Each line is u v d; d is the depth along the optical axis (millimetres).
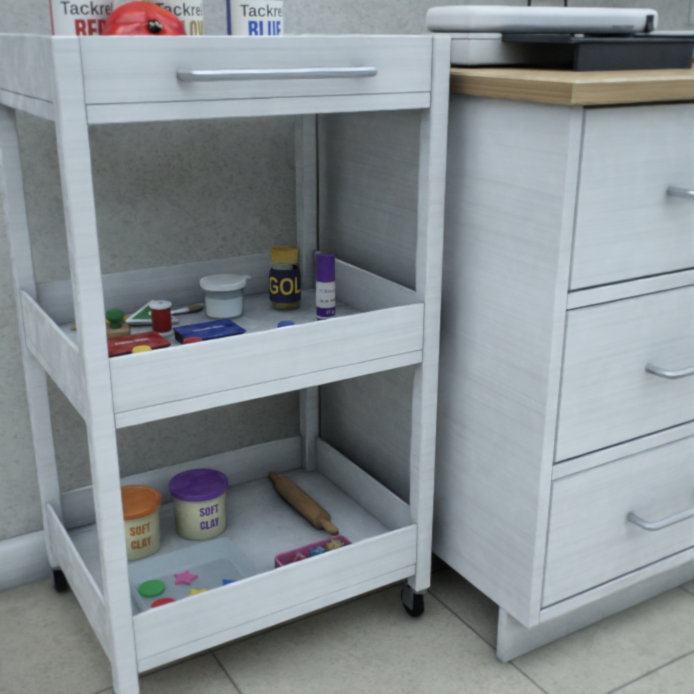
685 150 1020
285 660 1185
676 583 1341
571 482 1085
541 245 983
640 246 1027
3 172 1102
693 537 1258
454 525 1225
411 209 1185
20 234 1133
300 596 1133
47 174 1205
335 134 1320
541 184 967
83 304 876
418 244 1090
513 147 995
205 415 1438
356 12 1372
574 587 1148
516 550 1115
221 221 1355
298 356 1027
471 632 1242
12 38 942
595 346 1037
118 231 1278
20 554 1327
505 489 1113
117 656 1014
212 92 885
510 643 1176
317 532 1298
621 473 1131
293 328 1013
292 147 1381
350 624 1257
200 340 1024
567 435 1056
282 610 1125
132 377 929
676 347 1115
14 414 1276
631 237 1015
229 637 1093
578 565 1140
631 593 1288
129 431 1376
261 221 1390
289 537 1285
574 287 991
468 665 1177
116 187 1258
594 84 899
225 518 1300
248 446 1497
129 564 1219
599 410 1073
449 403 1186
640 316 1063
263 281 1350
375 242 1276
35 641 1220
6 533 1321
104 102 835
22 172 1114
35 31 1147
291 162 1388
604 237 993
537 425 1040
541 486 1057
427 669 1170
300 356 1029
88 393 907
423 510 1198
